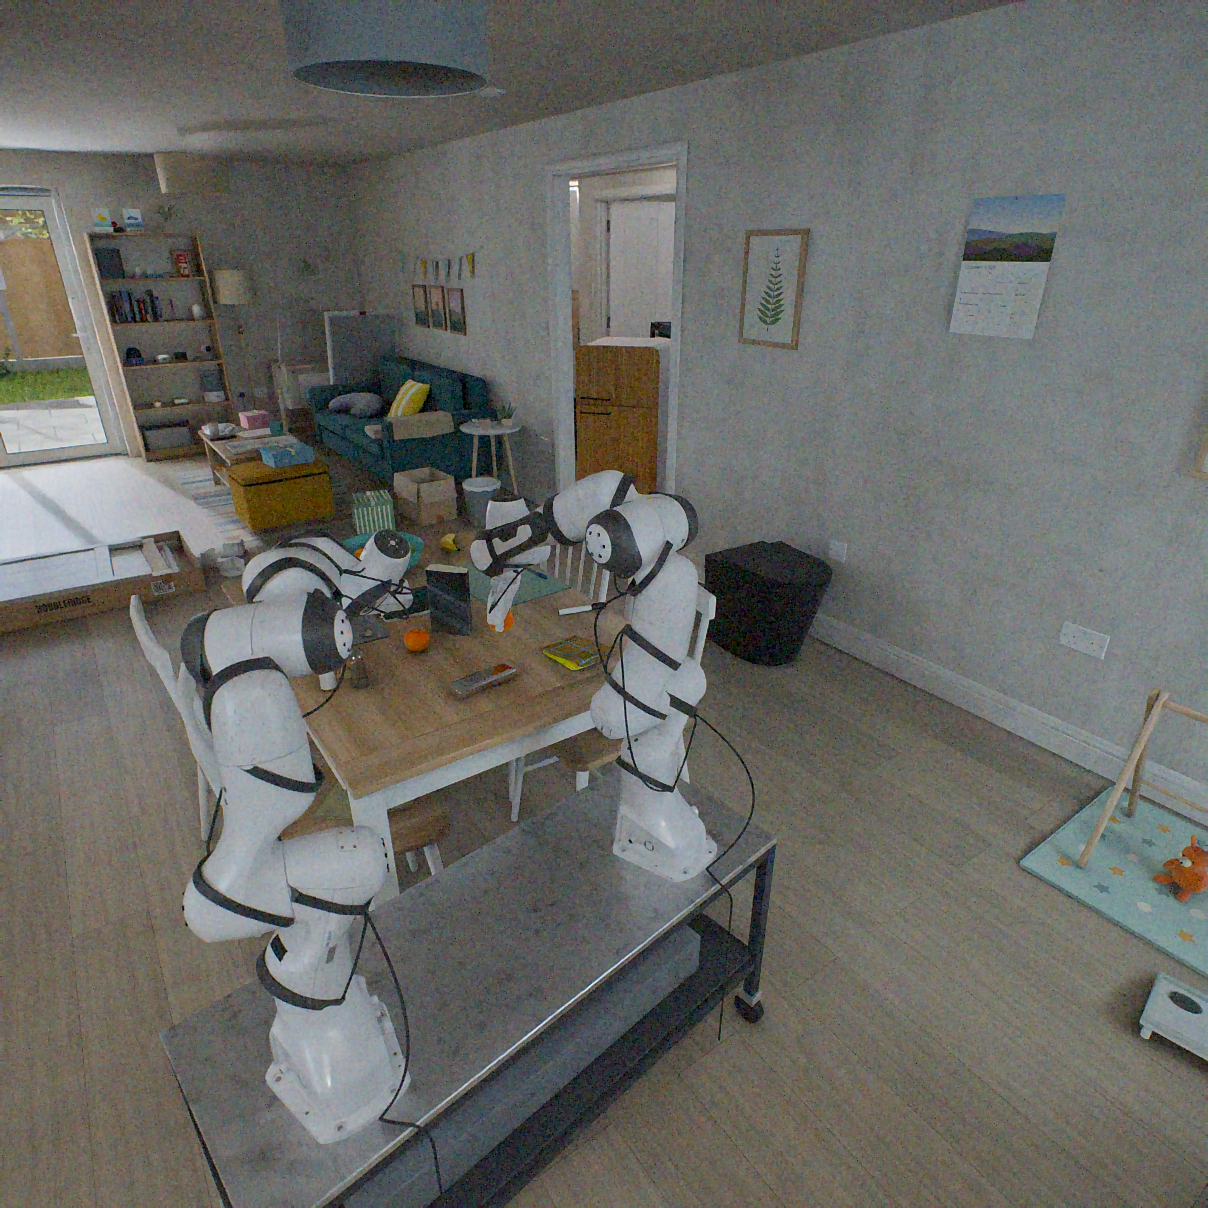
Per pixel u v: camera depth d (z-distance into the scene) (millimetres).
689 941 1636
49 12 2387
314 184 6852
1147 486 2342
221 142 5293
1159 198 2143
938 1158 1543
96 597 3840
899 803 2530
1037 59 2300
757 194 3266
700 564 4172
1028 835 2391
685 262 3716
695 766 2712
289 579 1067
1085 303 2357
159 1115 1622
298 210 6851
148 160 6128
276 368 6940
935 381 2819
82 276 6144
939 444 2868
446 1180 1284
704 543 4122
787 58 2980
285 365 7174
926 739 2859
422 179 5751
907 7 2352
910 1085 1677
